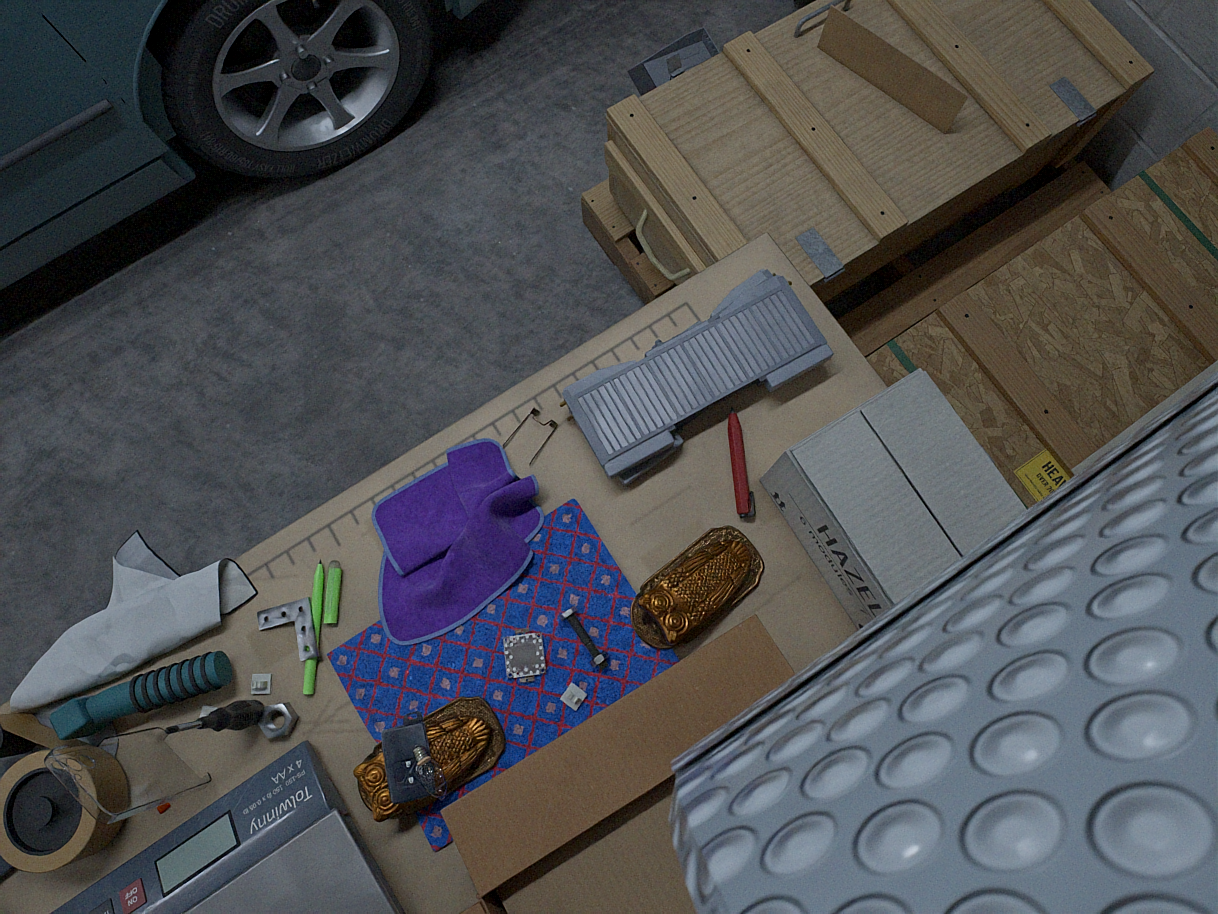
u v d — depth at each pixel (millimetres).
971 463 665
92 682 757
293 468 1708
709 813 102
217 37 1398
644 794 634
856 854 76
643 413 790
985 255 1670
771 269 868
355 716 760
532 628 773
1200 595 81
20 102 1267
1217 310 1314
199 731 759
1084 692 79
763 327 810
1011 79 1434
